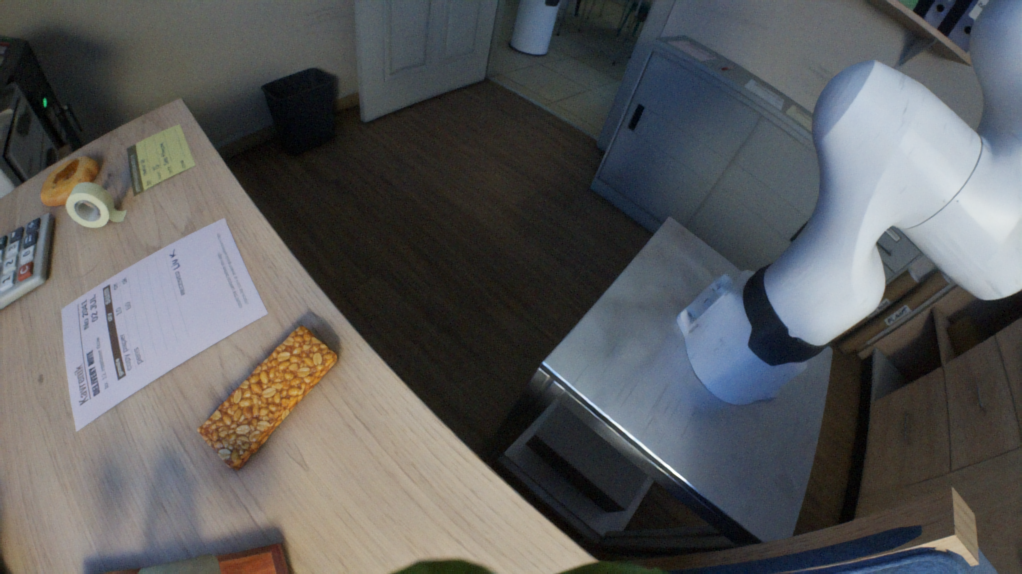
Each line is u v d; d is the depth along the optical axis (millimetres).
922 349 1178
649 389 419
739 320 387
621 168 1540
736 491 358
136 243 299
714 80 1069
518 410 546
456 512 237
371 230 1317
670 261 554
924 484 677
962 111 719
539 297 1284
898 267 916
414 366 1057
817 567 168
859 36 866
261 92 1340
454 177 1570
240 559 175
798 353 333
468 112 1919
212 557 131
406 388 284
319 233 1265
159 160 370
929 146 169
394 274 1227
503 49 2611
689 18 1261
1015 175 128
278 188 1356
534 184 1641
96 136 865
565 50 2870
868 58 885
